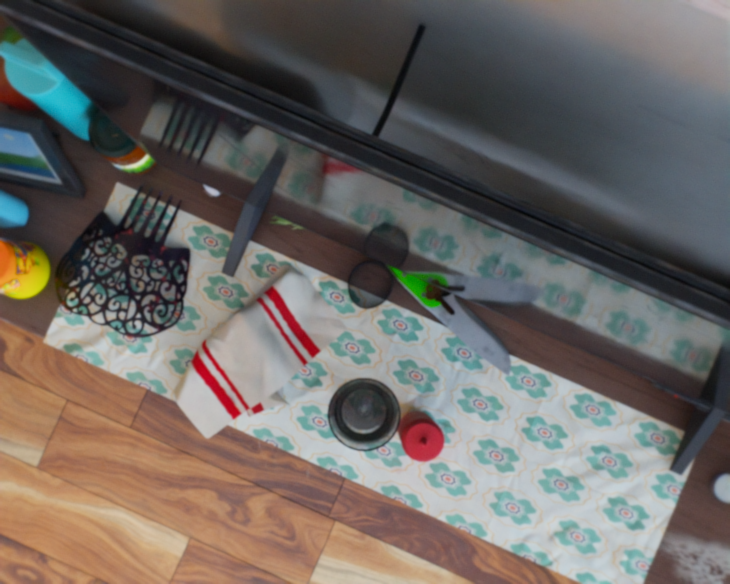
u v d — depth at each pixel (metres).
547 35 0.831
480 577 1.818
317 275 1.276
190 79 0.663
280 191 0.960
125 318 1.241
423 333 1.270
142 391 1.847
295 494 1.831
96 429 1.843
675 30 0.721
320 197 0.881
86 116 1.190
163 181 1.288
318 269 1.278
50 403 1.847
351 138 0.670
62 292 1.278
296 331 1.268
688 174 1.026
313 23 1.075
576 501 1.254
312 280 1.276
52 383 1.849
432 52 0.999
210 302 1.275
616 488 1.254
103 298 1.277
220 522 1.829
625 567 1.247
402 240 0.925
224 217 1.284
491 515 1.253
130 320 1.242
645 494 1.254
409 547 1.823
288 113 0.662
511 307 1.075
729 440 1.258
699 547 1.249
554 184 1.302
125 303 1.276
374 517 1.827
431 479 1.257
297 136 0.660
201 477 1.835
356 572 1.821
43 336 1.275
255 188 1.024
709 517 1.252
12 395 1.848
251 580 1.821
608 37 0.783
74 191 1.261
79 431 1.843
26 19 0.668
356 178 0.706
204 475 1.835
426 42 0.978
